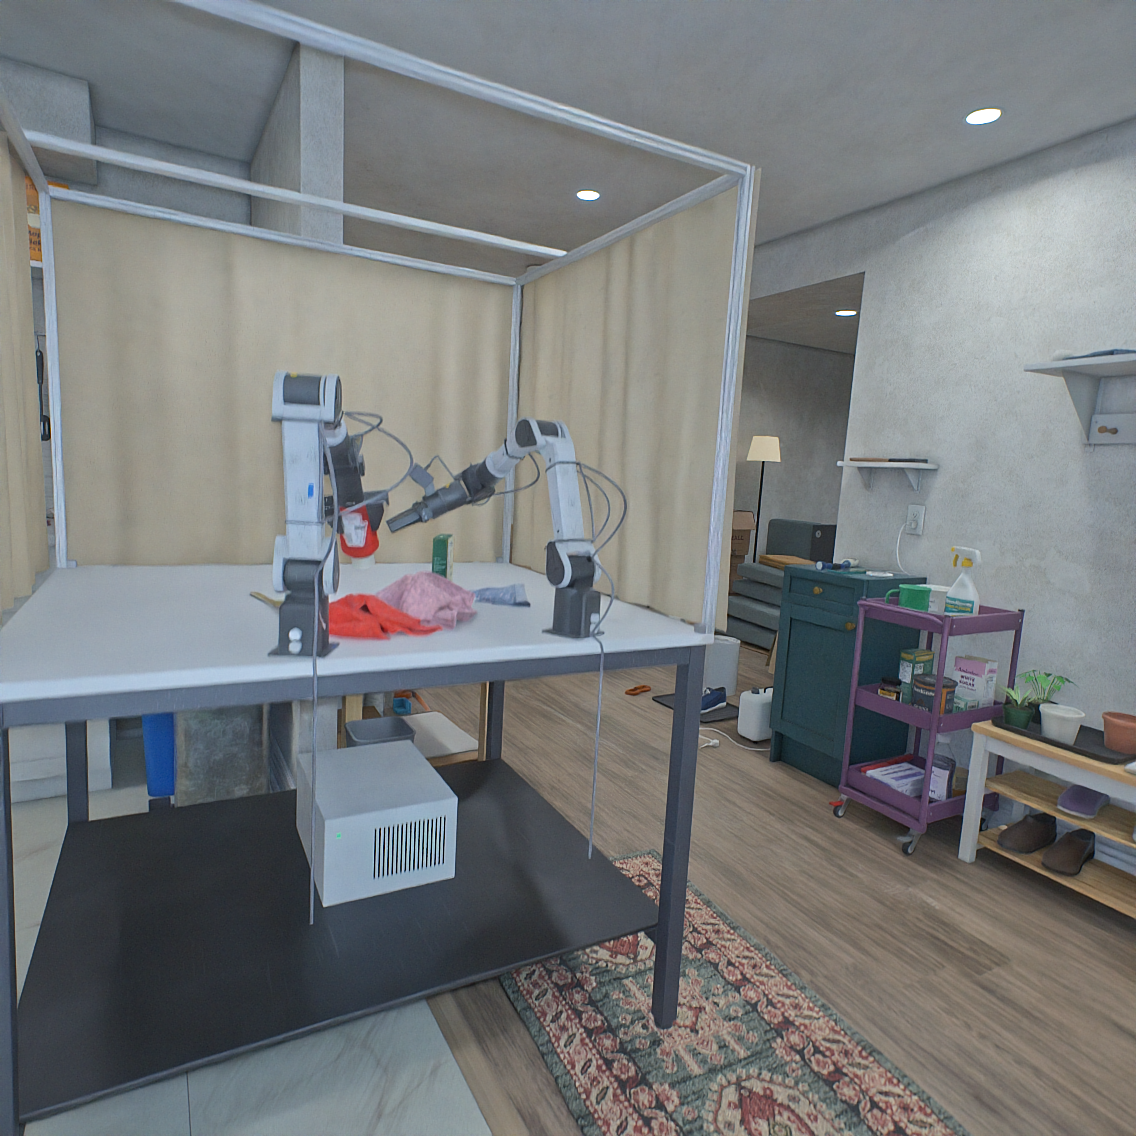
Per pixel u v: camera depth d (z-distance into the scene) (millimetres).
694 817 2631
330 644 1226
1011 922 2115
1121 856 2350
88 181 2733
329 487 2154
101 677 1008
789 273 3499
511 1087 1456
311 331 2080
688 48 2027
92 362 1854
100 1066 1180
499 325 2318
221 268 1954
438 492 1659
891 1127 1415
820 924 2044
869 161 2666
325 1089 1431
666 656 1470
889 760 2791
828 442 6571
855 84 2167
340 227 2191
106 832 1876
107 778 2608
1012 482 2625
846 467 3233
